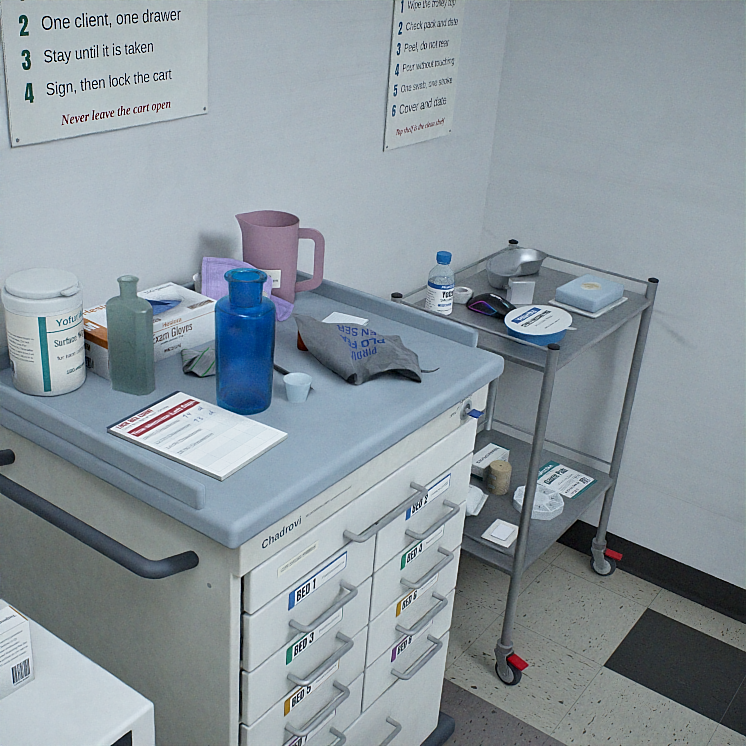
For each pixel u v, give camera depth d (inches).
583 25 98.21
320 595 58.49
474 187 108.05
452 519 71.04
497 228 111.35
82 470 56.49
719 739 92.87
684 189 97.48
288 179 81.65
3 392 56.68
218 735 56.93
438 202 102.73
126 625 59.04
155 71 66.31
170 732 59.99
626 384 108.04
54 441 55.08
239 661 54.62
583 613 108.03
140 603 57.35
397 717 74.17
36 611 65.17
